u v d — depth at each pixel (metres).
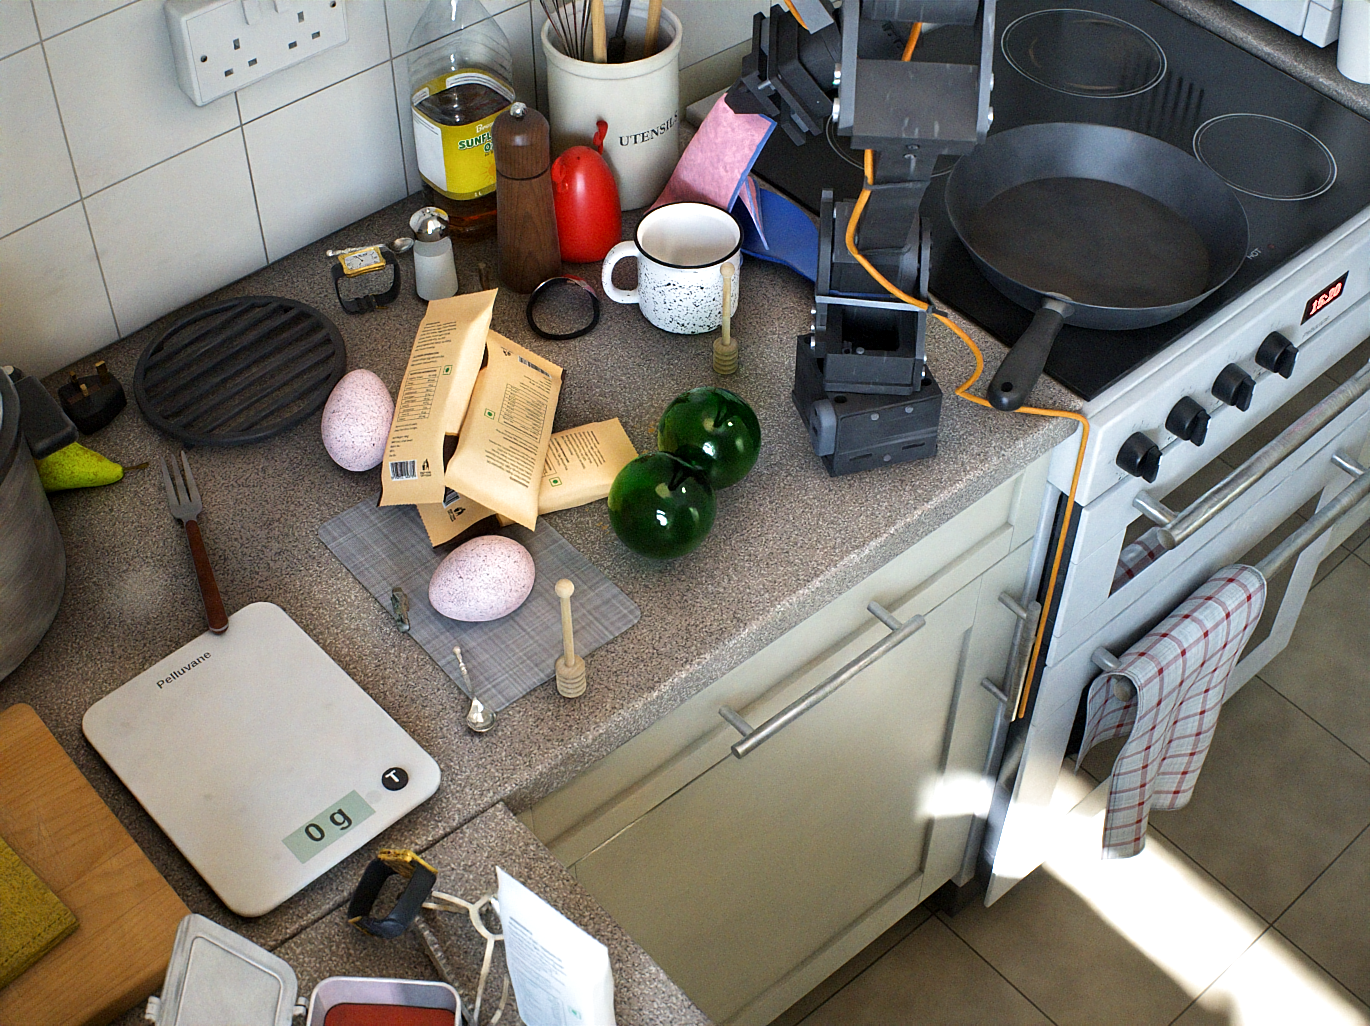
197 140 1.413
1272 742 2.296
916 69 0.950
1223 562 1.855
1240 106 1.760
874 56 1.373
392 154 1.571
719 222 1.481
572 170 1.493
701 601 1.279
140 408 1.395
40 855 1.094
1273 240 1.602
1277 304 1.557
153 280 1.466
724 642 1.254
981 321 1.513
